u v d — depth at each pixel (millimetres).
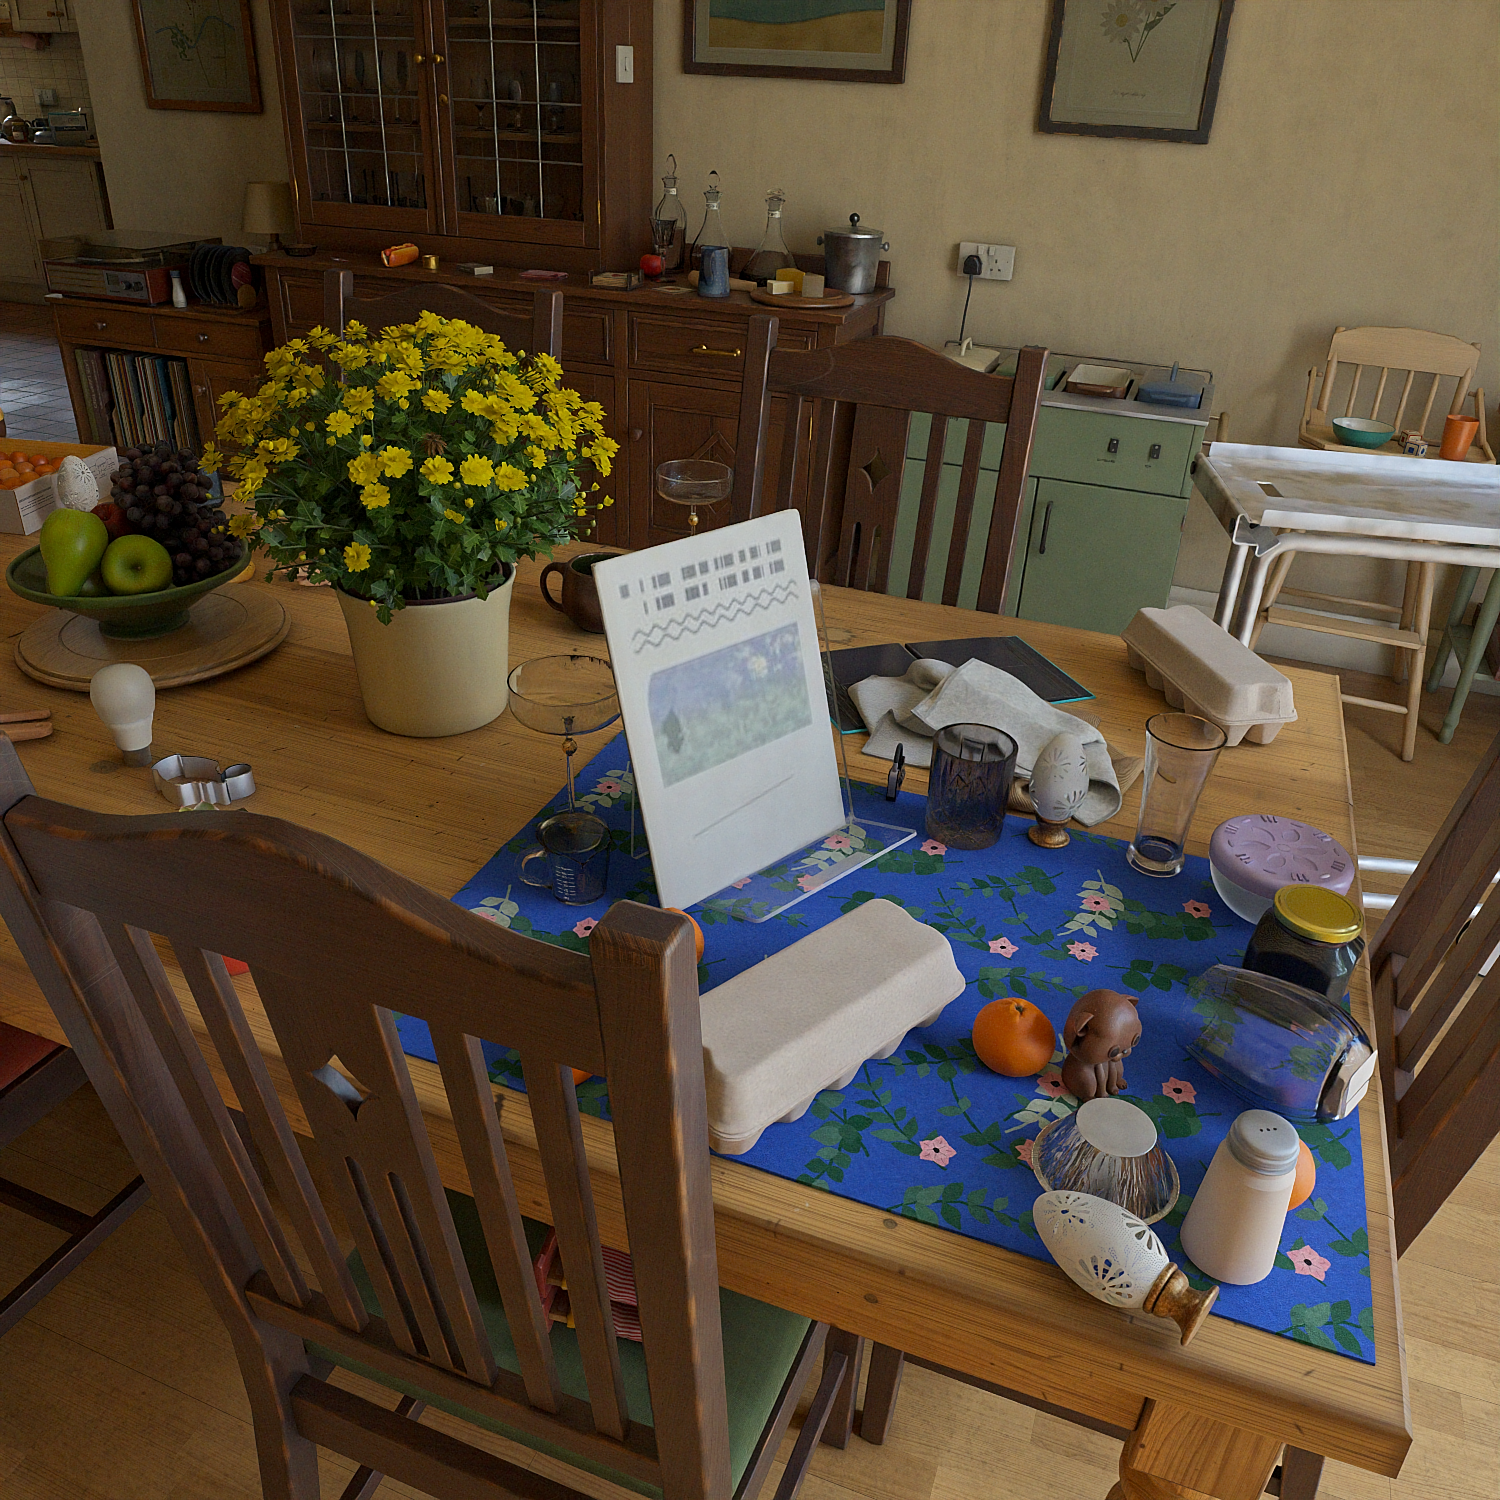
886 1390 1373
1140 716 1423
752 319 1695
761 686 1084
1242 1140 710
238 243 4095
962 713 1329
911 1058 912
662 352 3217
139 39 3855
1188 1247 758
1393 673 3324
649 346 3222
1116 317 3229
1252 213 3007
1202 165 2999
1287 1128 716
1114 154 3058
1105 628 3101
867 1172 816
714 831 1066
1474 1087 932
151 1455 1377
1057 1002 970
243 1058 688
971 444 1644
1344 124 2855
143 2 3806
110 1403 1428
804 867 1125
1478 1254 1689
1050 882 1119
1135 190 3077
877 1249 766
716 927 1042
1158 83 2945
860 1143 838
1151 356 3241
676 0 3261
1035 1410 1471
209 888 584
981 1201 799
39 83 7278
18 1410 1414
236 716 1340
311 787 1218
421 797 1210
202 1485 1350
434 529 1131
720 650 1047
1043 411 2919
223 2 3711
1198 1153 840
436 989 562
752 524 1056
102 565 1336
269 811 1177
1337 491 1743
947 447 3042
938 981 902
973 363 3059
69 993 697
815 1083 825
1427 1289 1637
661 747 1016
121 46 3916
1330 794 1283
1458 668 3296
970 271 3251
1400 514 1661
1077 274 3216
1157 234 3105
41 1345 1488
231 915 591
